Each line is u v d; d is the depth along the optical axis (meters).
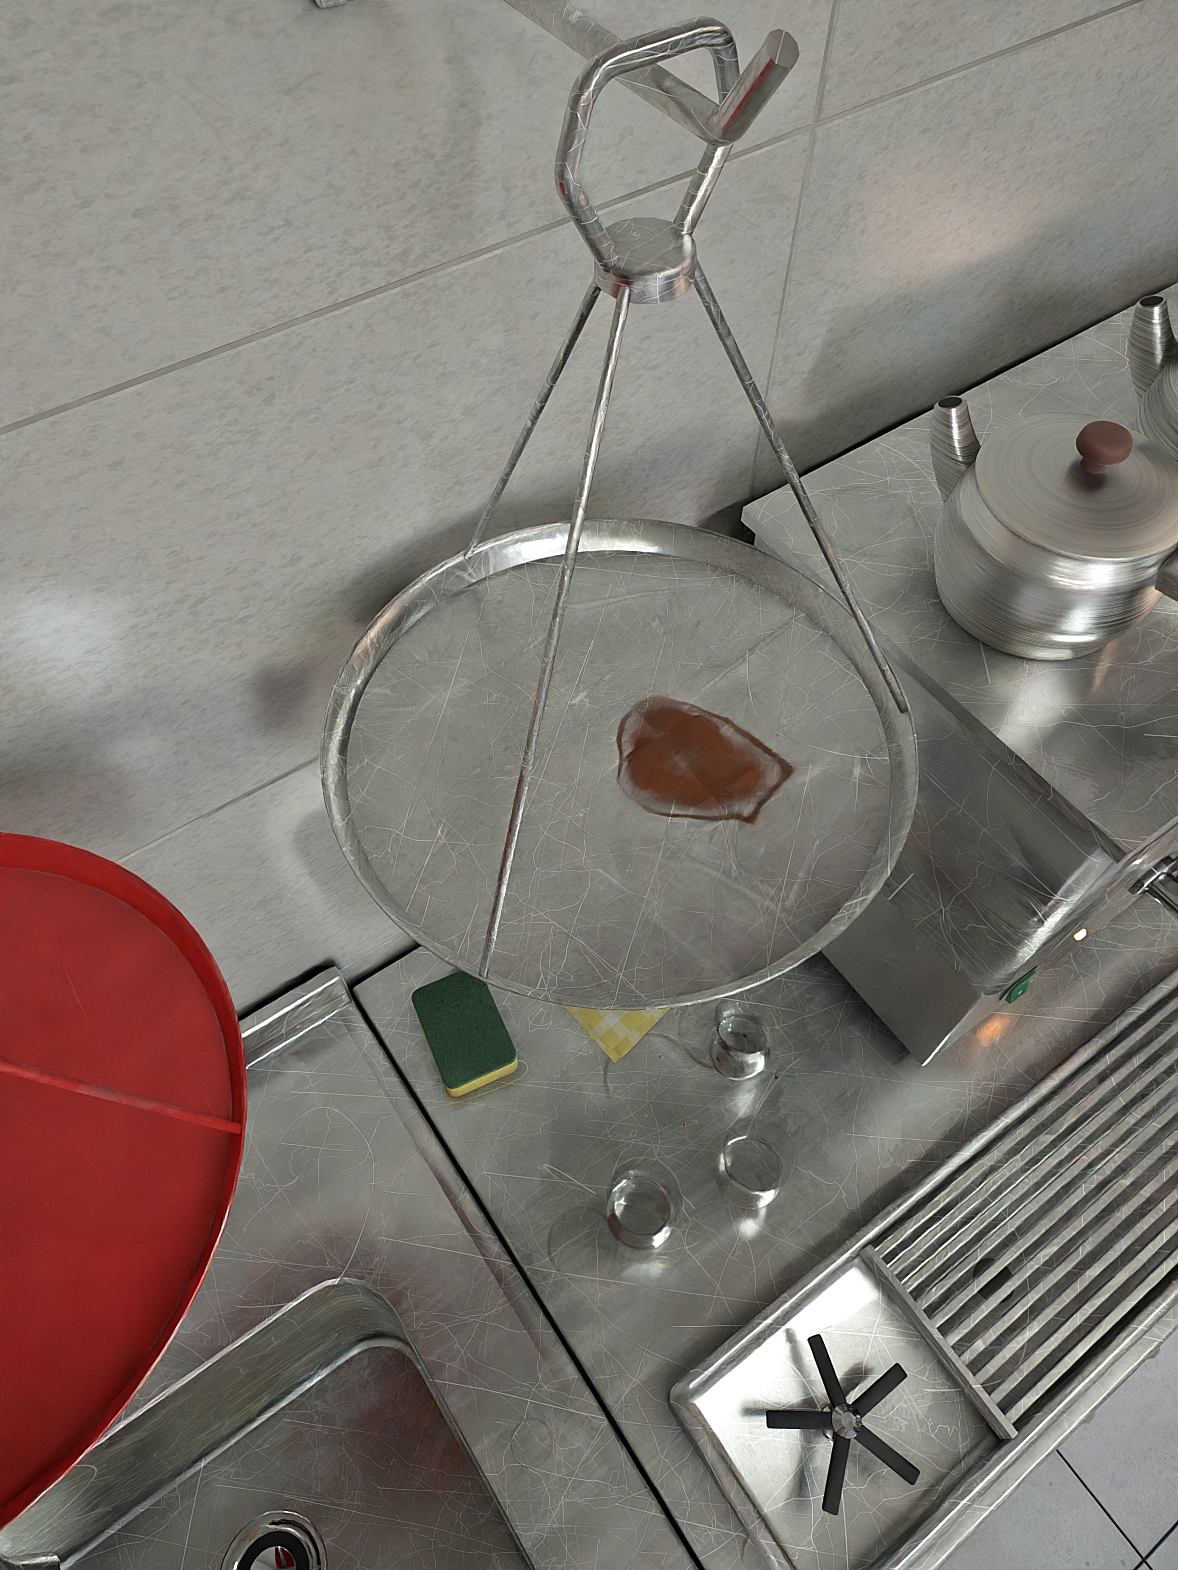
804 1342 0.812
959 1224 0.859
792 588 0.604
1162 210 0.866
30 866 0.508
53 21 0.358
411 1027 0.948
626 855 0.517
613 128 0.511
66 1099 0.450
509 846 0.430
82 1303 0.409
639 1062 0.933
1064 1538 1.479
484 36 0.444
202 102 0.400
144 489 0.499
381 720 0.559
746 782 0.540
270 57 0.403
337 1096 0.916
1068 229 0.804
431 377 0.551
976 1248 0.827
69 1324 0.405
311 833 0.777
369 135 0.445
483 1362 0.809
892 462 0.729
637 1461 0.794
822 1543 0.746
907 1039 0.901
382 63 0.428
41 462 0.461
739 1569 0.742
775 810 0.532
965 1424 0.785
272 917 0.827
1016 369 0.785
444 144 0.467
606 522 0.621
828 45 0.554
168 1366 0.805
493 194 0.498
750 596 0.610
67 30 0.361
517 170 0.496
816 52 0.551
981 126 0.665
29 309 0.415
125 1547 0.927
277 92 0.413
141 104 0.389
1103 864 0.598
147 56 0.380
